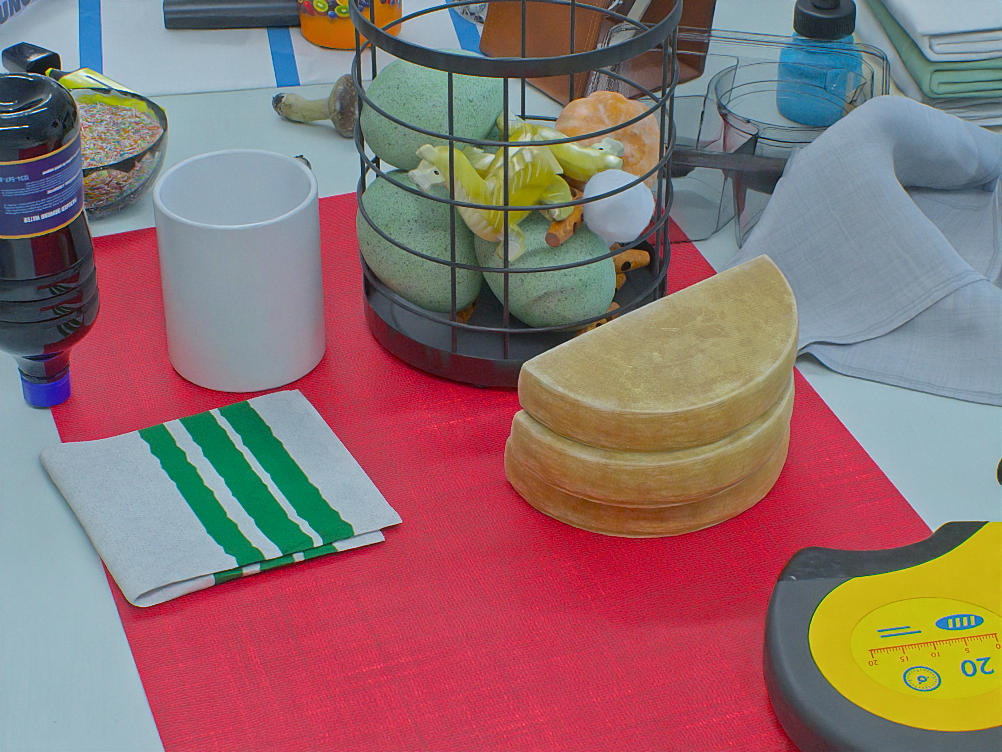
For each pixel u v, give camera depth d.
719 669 0.953
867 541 1.025
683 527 1.025
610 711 0.932
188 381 1.132
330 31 1.435
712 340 1.009
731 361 1.000
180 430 1.090
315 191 1.099
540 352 1.143
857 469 1.070
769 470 1.039
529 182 1.083
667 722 0.926
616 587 0.998
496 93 1.129
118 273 1.218
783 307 1.027
